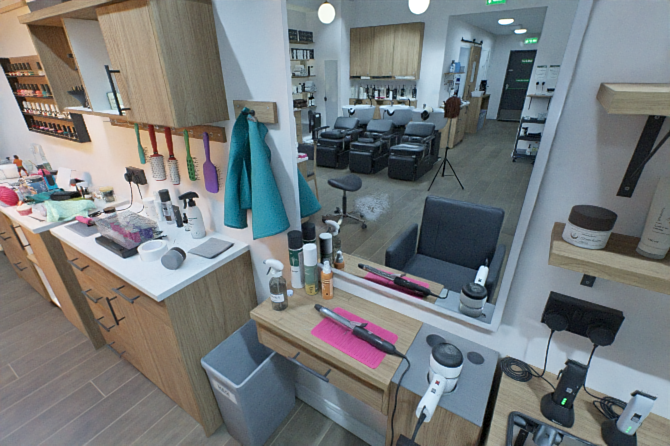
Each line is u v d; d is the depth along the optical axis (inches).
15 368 77.57
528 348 35.95
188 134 55.05
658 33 21.86
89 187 88.36
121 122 66.43
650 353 29.44
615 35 23.02
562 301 30.81
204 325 54.52
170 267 51.28
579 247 25.36
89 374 75.68
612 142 25.33
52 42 59.05
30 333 87.96
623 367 31.18
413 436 26.62
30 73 79.04
